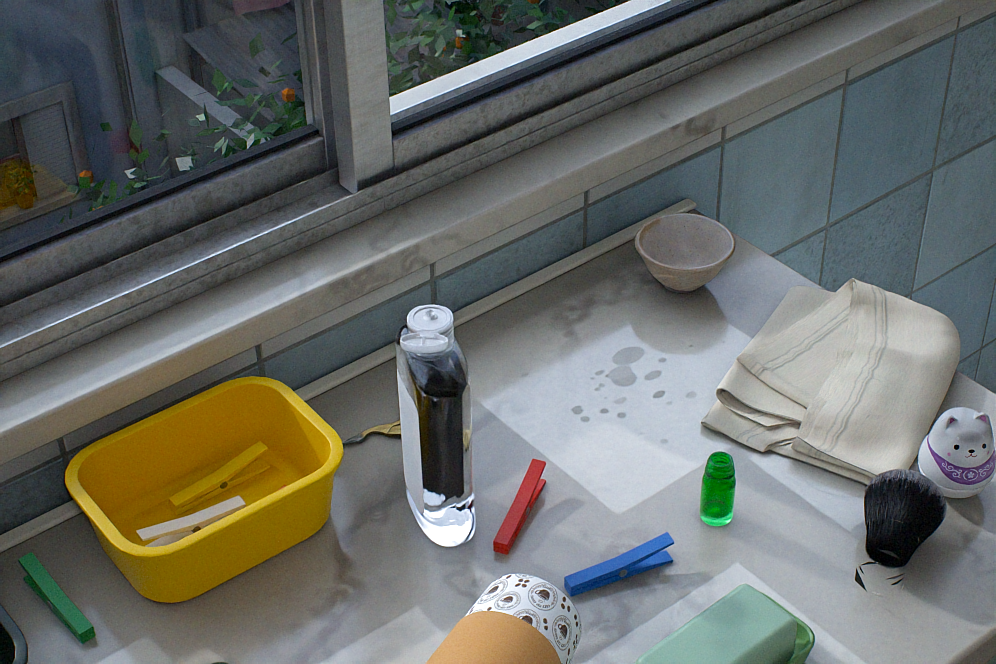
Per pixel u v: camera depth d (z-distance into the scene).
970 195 1.673
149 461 1.080
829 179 1.494
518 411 1.164
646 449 1.130
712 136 1.352
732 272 1.290
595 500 1.092
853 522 1.072
